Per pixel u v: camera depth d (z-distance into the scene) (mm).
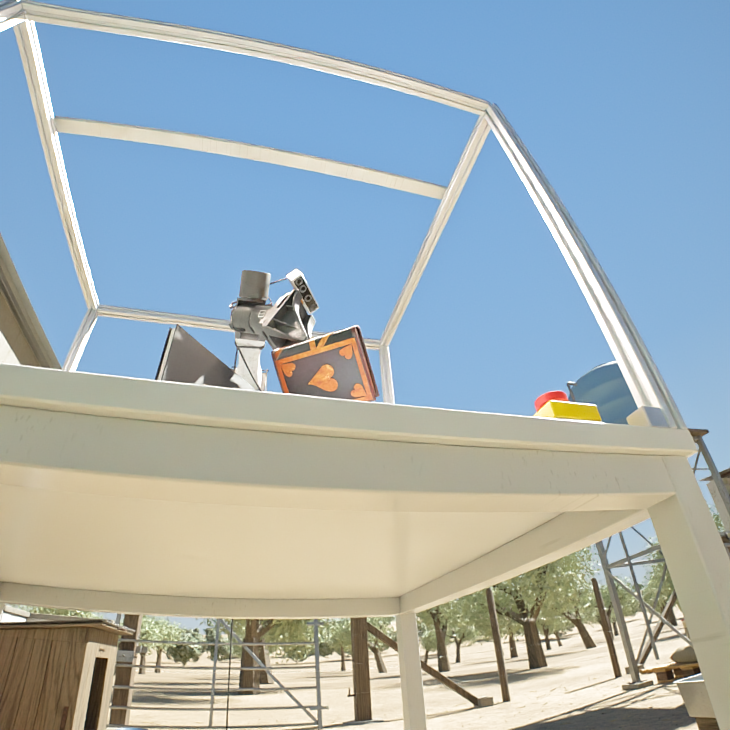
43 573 723
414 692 931
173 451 277
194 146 968
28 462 242
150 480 264
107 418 276
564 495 345
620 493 361
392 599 1052
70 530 490
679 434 417
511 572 640
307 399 319
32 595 821
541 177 727
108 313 1359
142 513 441
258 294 808
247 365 951
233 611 936
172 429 285
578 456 373
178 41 753
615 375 4652
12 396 253
